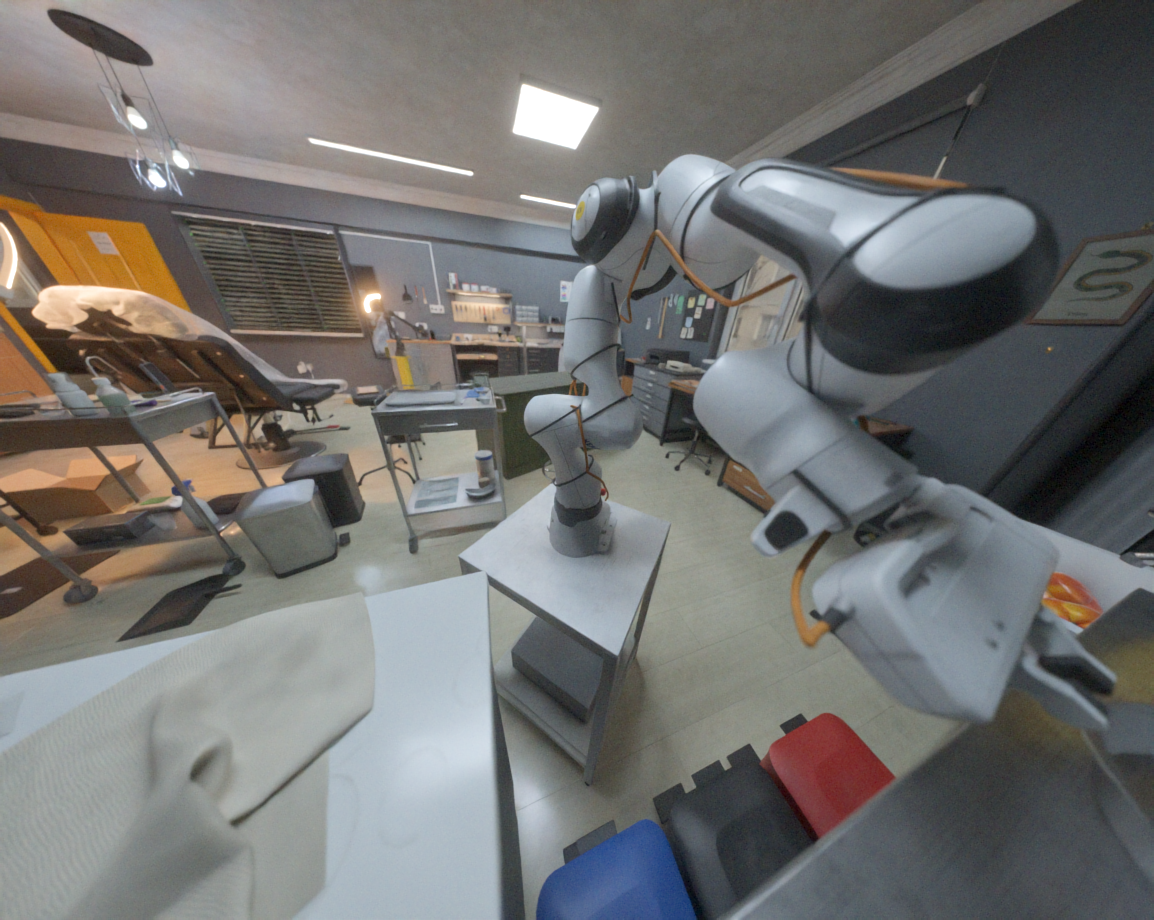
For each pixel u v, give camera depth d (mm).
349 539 1585
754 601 1386
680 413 3076
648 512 2011
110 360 1586
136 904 165
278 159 2951
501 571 621
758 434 240
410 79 1862
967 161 1428
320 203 3323
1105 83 1108
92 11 1528
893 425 1708
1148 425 746
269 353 3851
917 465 1709
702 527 1887
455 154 2693
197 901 172
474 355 4194
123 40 1662
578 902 444
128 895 165
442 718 259
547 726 823
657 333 4057
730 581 1490
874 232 164
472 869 189
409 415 1261
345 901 177
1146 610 289
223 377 1811
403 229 3653
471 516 1877
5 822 196
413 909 175
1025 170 1284
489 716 262
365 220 3506
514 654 897
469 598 372
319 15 1487
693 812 534
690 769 846
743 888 461
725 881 466
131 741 235
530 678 905
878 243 160
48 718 247
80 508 1681
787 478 228
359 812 208
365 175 3199
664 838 511
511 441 2198
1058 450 833
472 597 373
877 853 145
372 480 2222
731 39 1500
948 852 146
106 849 188
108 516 1241
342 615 341
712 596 1401
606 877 466
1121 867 144
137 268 3094
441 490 1687
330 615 340
